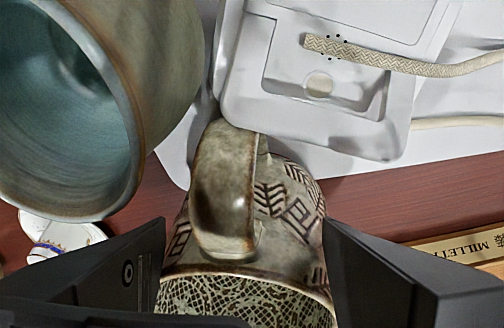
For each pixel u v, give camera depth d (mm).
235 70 103
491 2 108
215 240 100
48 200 104
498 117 137
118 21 73
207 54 143
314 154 172
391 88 105
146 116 84
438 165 169
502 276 223
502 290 54
